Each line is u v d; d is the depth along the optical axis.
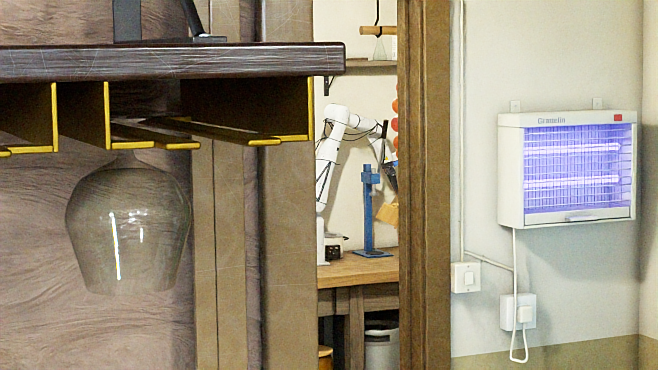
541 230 2.967
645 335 3.090
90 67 0.577
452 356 2.903
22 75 0.565
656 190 3.016
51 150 0.573
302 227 0.924
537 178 2.938
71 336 0.877
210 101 0.783
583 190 2.995
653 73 3.001
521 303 2.922
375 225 6.010
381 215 5.706
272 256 0.916
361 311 5.380
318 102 5.825
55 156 0.860
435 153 2.814
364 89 5.914
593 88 2.986
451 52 2.821
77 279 0.874
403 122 2.858
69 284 0.873
